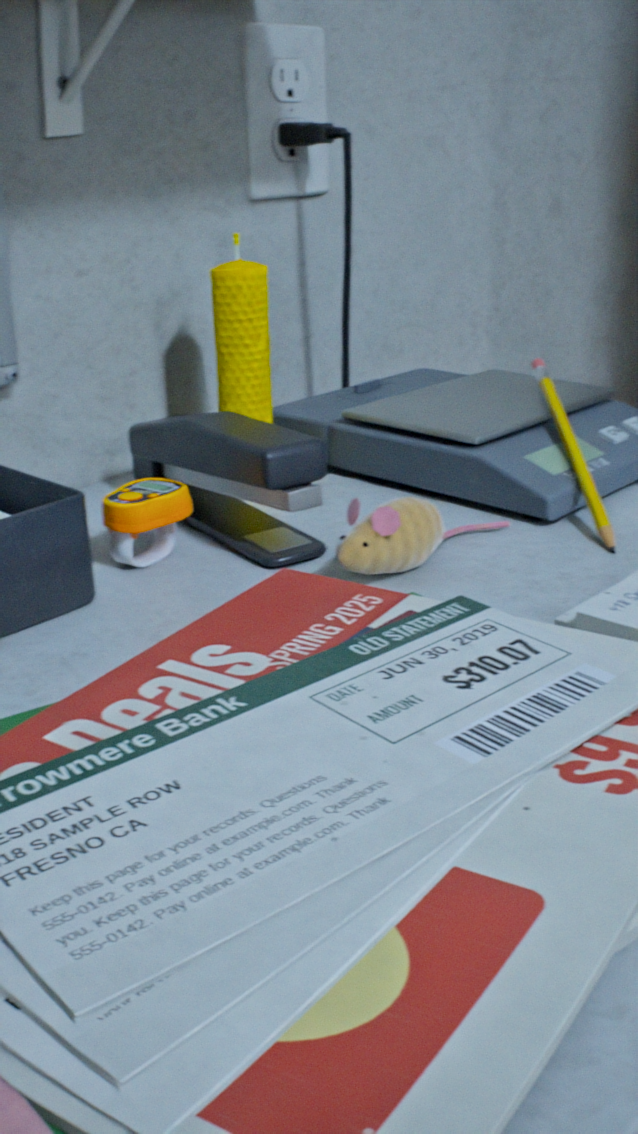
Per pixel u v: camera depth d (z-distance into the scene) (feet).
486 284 2.835
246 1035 0.719
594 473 1.856
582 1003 0.760
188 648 1.312
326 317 2.436
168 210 2.051
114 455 2.109
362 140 2.378
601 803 0.976
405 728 1.059
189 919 0.808
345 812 0.934
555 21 2.795
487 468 1.816
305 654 1.287
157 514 1.629
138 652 1.401
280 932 0.806
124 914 0.813
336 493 1.971
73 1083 0.675
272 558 1.638
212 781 0.983
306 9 2.158
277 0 2.096
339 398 2.227
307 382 2.443
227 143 2.109
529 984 0.764
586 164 3.058
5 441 1.923
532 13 2.713
